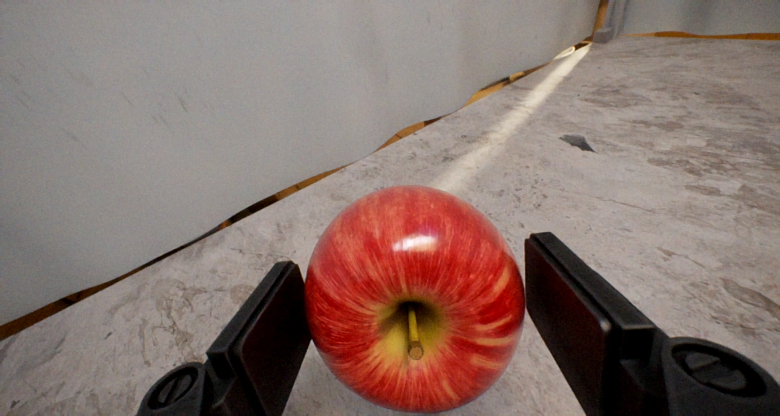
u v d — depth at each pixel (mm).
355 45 274
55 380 199
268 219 286
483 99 378
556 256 71
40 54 183
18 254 234
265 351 73
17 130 194
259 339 72
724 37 1697
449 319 76
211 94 246
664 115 262
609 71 353
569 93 335
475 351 74
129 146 228
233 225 293
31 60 182
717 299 142
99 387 187
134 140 229
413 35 306
